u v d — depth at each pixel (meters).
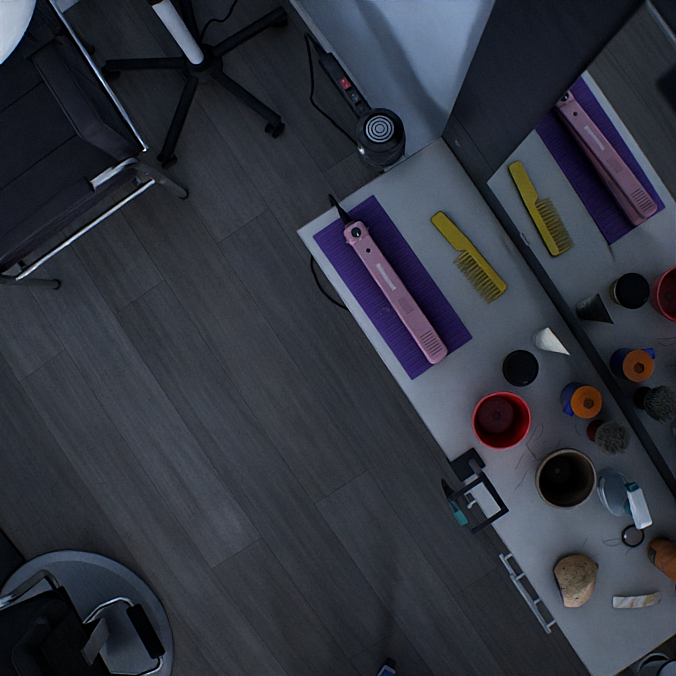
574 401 1.656
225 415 2.644
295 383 2.635
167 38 2.643
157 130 2.645
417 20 1.472
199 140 2.641
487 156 1.508
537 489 1.660
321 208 2.629
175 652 2.655
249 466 2.642
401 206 1.763
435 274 1.762
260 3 2.632
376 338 1.767
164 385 2.650
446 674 2.625
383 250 1.762
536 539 1.758
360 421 2.629
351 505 2.632
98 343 2.656
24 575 2.651
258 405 2.640
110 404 2.656
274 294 2.636
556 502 1.676
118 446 2.656
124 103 2.649
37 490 2.667
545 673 2.614
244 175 2.637
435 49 1.490
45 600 2.142
